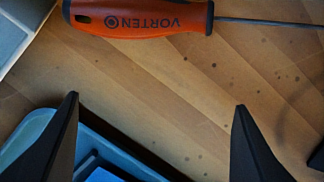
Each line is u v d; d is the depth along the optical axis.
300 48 0.255
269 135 0.290
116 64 0.273
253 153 0.132
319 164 0.294
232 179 0.151
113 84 0.281
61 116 0.138
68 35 0.266
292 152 0.296
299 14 0.244
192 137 0.297
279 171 0.125
